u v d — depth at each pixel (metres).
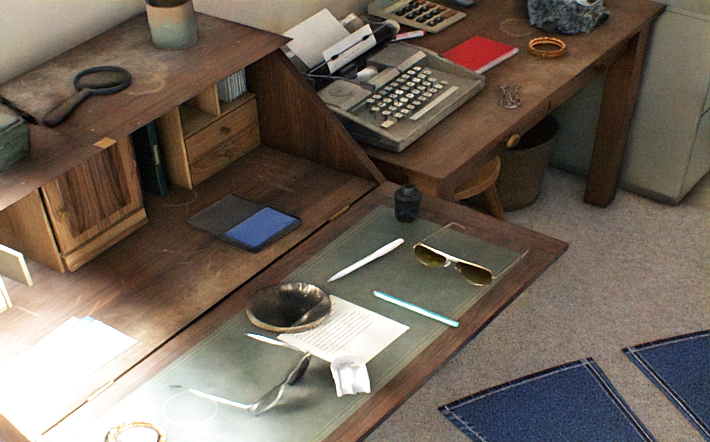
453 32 2.491
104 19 1.947
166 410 1.599
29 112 1.736
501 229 1.915
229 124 2.002
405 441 2.429
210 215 1.946
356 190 2.002
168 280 1.819
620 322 2.712
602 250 2.924
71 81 1.807
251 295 1.789
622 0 2.612
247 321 1.743
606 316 2.729
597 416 2.473
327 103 2.138
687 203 3.076
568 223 3.012
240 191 2.003
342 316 1.750
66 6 1.859
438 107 2.202
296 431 1.568
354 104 2.149
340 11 2.527
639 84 2.844
